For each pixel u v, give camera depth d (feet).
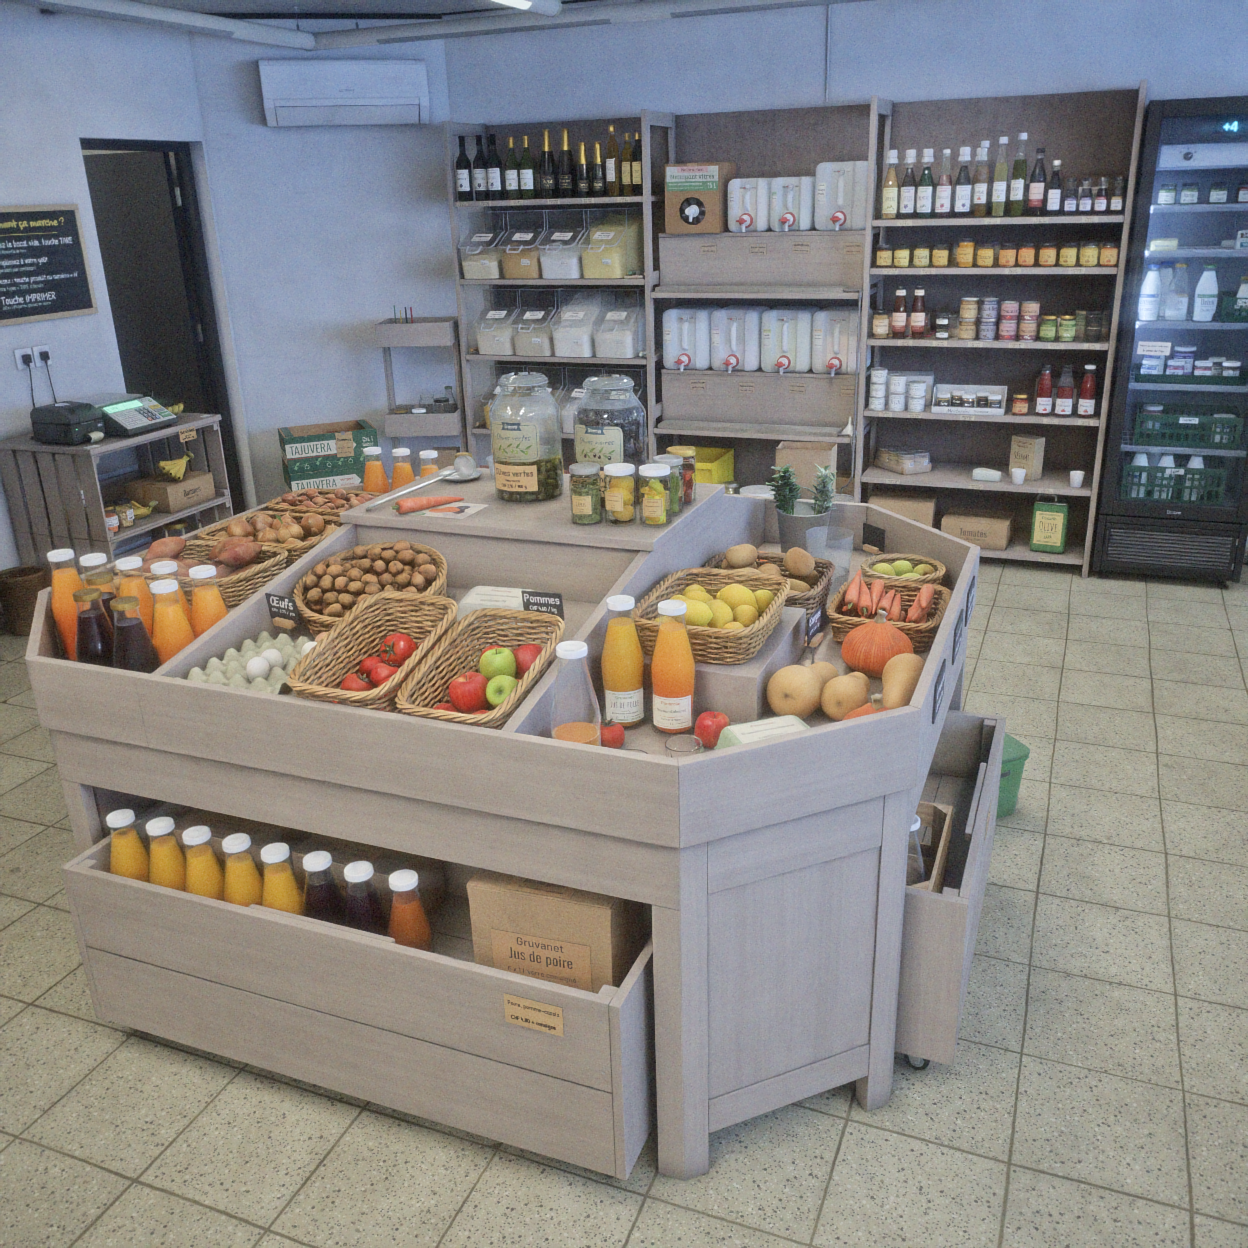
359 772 6.559
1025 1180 6.687
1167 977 8.335
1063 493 16.345
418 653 6.755
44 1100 7.519
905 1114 7.187
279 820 7.006
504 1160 6.940
